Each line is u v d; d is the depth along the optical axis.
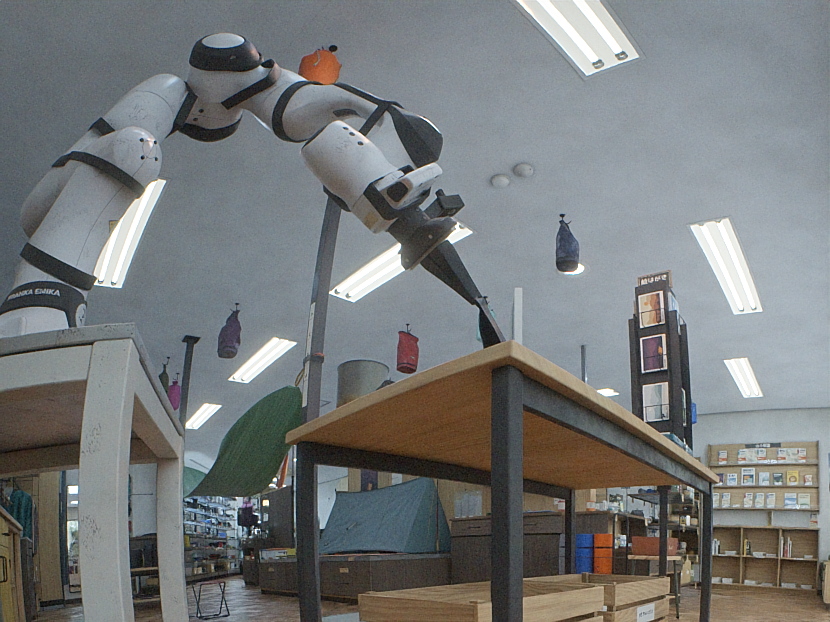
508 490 0.495
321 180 0.389
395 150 0.410
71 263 0.262
